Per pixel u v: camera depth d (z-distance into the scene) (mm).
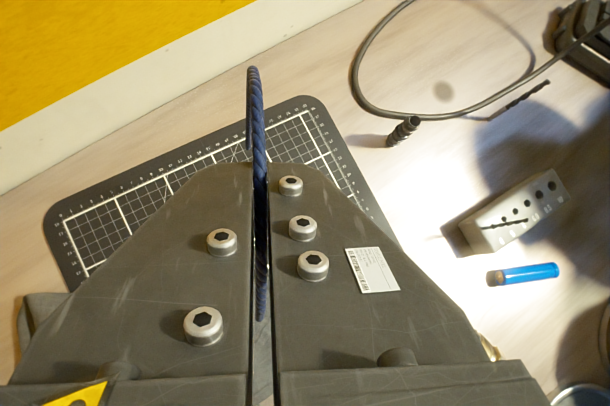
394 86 428
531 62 464
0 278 335
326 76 418
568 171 444
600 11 443
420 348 61
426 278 75
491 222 380
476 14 464
